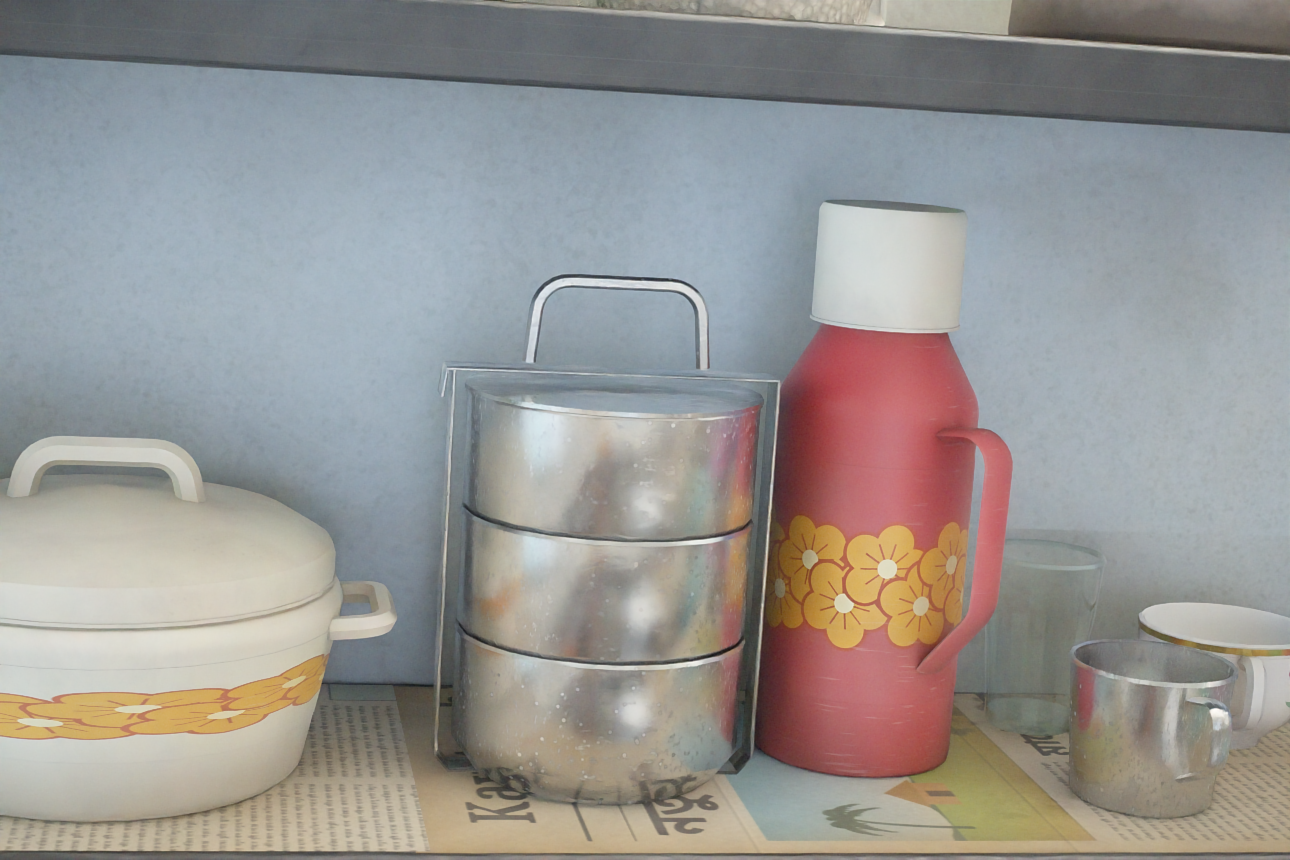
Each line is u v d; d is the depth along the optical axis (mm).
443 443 1092
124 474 1069
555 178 1080
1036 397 1139
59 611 856
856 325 986
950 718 1032
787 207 1101
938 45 855
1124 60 868
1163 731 964
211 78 1045
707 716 951
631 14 834
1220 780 1035
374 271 1073
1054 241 1127
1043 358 1136
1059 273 1130
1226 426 1159
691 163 1089
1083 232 1129
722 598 946
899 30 852
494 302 1085
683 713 940
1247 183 1139
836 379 987
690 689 940
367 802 931
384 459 1089
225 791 906
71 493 934
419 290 1078
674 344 1103
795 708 1009
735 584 955
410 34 821
